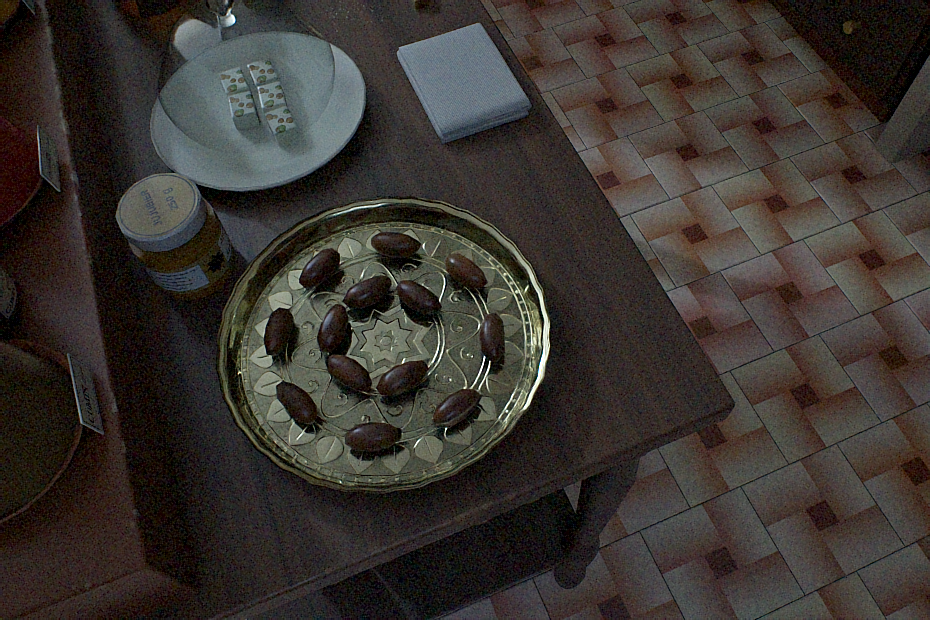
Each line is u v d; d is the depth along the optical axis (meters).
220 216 0.656
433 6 0.781
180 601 0.496
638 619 1.227
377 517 0.523
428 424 0.553
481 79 0.705
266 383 0.574
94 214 0.581
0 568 0.425
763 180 1.659
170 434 0.558
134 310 0.596
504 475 0.534
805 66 1.829
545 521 1.092
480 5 0.779
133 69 0.752
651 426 0.548
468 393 0.543
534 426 0.551
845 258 1.553
